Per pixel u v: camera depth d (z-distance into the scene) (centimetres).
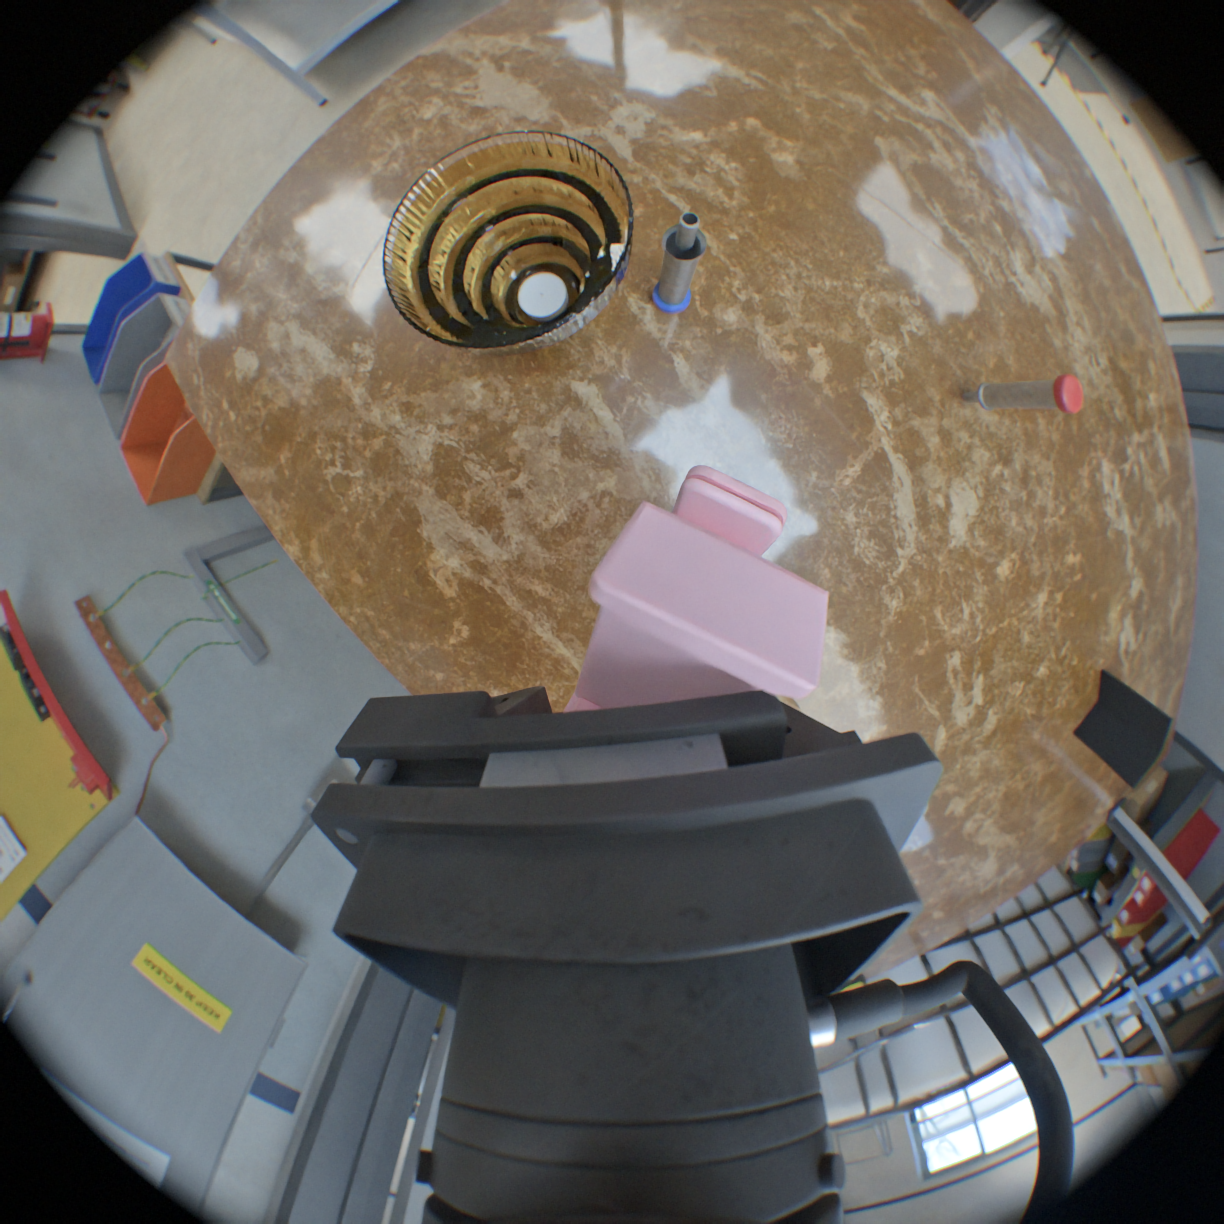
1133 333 20.8
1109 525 31.2
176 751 50.5
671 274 21.9
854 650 39.0
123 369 52.0
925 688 40.4
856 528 34.6
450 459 33.9
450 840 5.5
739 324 28.9
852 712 41.8
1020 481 31.2
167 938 26.2
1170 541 30.1
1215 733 33.0
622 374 31.0
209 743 57.9
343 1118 24.3
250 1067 21.9
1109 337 22.4
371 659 112.8
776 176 23.1
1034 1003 49.9
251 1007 29.7
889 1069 53.4
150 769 43.1
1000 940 73.5
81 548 43.2
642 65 18.3
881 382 29.6
